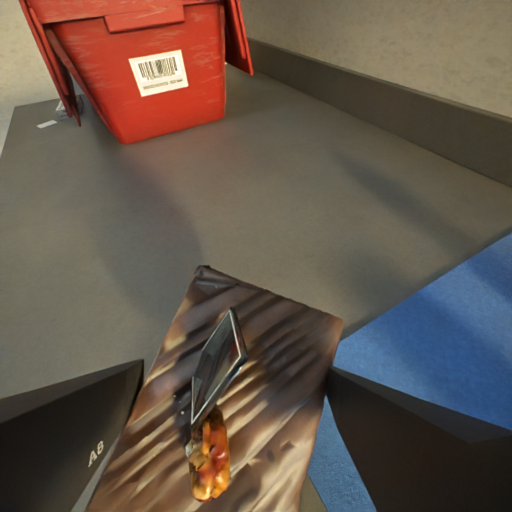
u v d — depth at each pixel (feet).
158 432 0.276
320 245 1.020
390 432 0.204
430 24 1.252
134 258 1.041
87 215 1.248
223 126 1.810
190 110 1.736
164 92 1.592
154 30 1.373
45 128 1.995
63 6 1.151
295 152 1.507
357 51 1.635
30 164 1.626
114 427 0.251
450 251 0.958
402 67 1.435
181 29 1.419
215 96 1.745
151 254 1.049
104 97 1.476
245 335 0.317
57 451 0.187
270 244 1.042
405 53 1.395
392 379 0.678
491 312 0.780
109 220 1.211
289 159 1.460
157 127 1.718
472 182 1.216
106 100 1.489
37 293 0.958
